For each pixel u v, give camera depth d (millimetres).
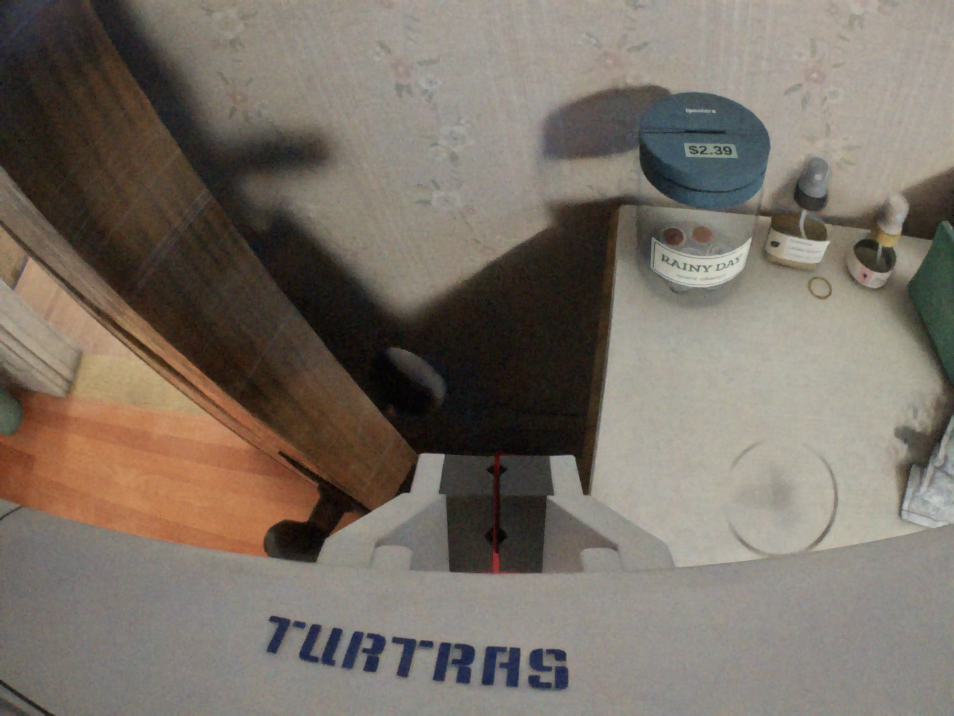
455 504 102
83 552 61
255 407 176
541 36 435
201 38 444
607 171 562
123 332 415
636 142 523
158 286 127
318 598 62
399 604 62
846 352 448
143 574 60
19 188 83
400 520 92
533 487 104
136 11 405
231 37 445
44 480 1433
